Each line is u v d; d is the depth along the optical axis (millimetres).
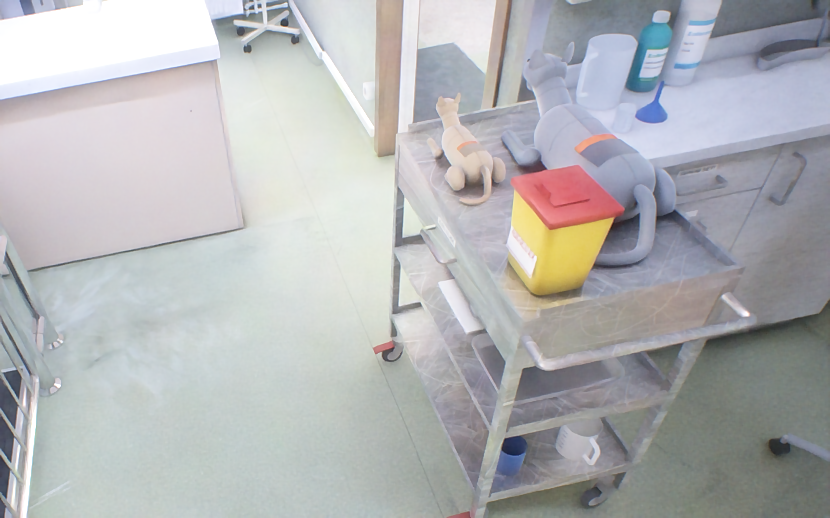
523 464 1671
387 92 2956
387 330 2360
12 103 2336
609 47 1624
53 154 2497
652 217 1211
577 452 1632
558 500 1822
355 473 1958
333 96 3696
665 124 1557
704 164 1546
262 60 4158
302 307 2497
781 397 1973
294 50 4211
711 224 1692
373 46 2934
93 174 2584
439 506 1851
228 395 2230
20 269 2240
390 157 3175
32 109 2363
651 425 1504
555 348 1243
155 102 2424
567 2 1595
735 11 1688
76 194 2632
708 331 1151
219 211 2807
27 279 2280
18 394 2265
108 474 2059
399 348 2196
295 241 2792
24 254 2788
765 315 2013
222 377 2292
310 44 4228
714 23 1577
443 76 3593
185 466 2046
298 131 3460
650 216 1211
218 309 2544
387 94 2963
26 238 2735
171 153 2579
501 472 1652
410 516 1840
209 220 2830
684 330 1158
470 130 1641
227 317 2506
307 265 2670
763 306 1978
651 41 1583
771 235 1761
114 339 2492
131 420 2202
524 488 1612
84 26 2562
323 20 3785
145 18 2546
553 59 1429
